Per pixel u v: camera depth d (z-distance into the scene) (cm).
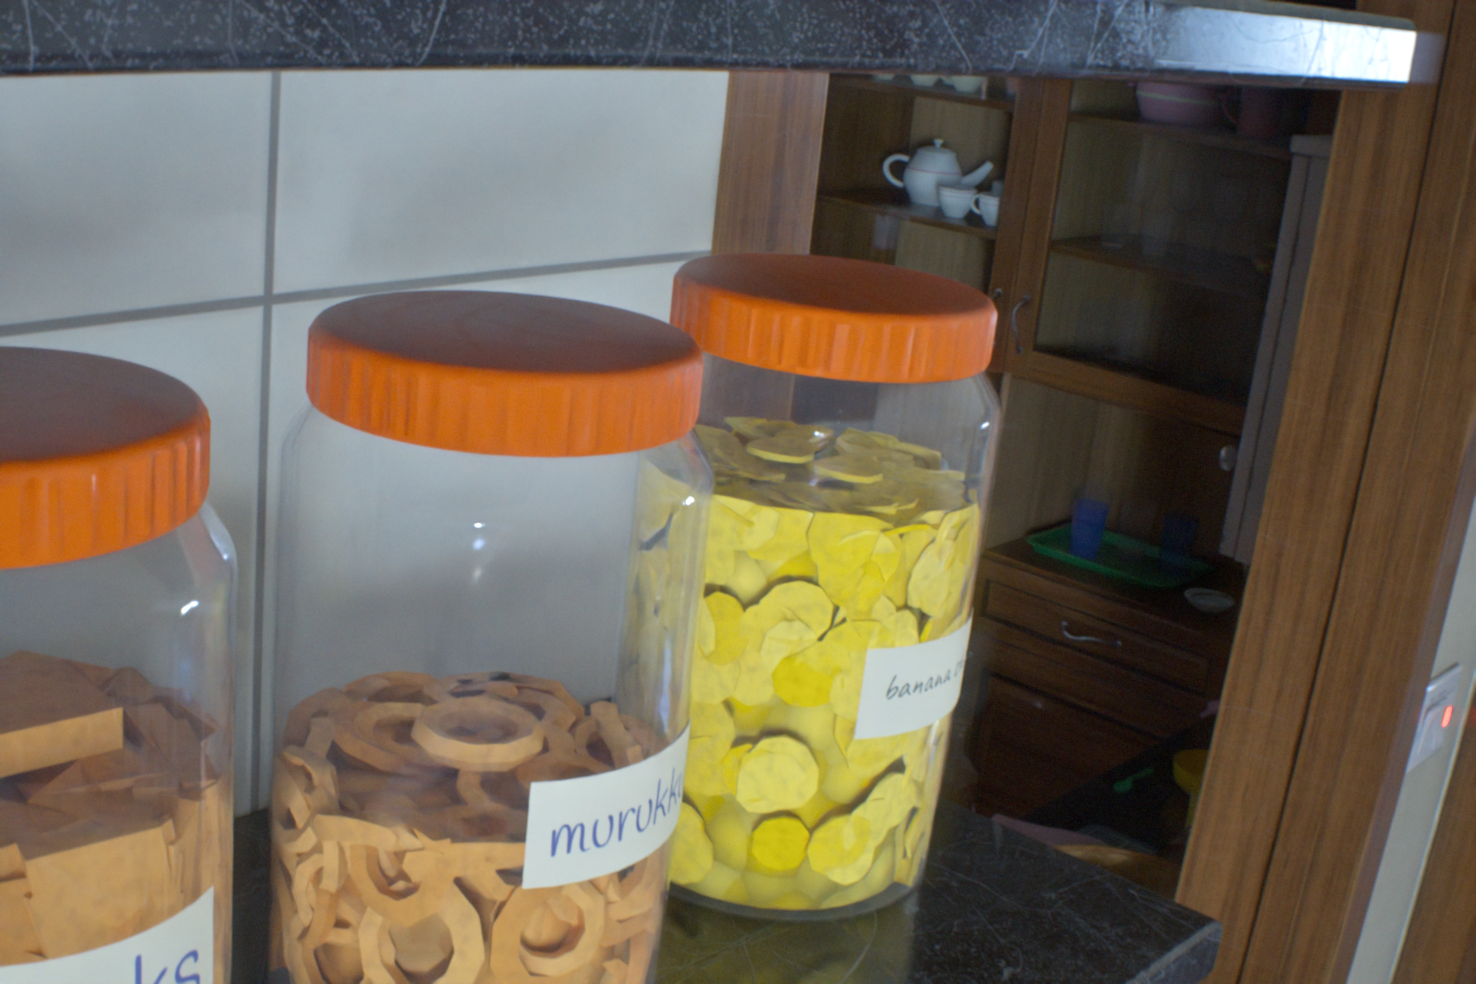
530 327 47.1
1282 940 165.9
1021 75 37.0
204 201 55.3
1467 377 145.2
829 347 53.2
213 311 56.8
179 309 55.9
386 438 44.1
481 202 63.1
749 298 54.0
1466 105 139.8
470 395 42.8
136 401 38.0
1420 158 144.6
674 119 68.5
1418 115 143.9
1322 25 46.0
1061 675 355.9
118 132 52.5
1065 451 378.6
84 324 53.7
